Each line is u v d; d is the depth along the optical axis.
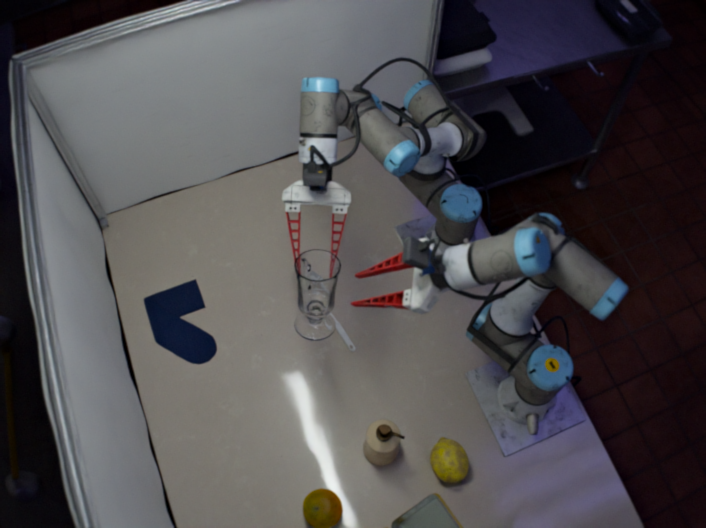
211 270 1.541
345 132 1.716
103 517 0.841
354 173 1.686
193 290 1.511
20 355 1.344
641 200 2.669
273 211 1.625
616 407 2.229
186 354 1.434
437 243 0.863
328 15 1.348
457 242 1.463
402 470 1.322
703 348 2.341
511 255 0.838
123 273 1.532
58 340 0.857
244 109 1.501
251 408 1.381
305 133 1.043
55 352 0.833
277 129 1.609
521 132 2.499
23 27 3.164
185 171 1.602
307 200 1.074
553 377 1.201
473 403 1.395
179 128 1.466
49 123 1.265
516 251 0.833
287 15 1.313
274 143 1.649
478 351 1.454
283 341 1.458
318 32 1.380
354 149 1.067
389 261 1.025
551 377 1.201
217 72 1.373
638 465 2.124
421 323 1.485
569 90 2.967
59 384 0.812
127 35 1.193
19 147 1.004
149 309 1.480
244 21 1.280
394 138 1.053
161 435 1.345
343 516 1.274
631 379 2.280
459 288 0.915
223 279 1.530
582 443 1.352
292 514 1.273
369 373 1.425
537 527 1.264
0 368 1.327
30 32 3.141
